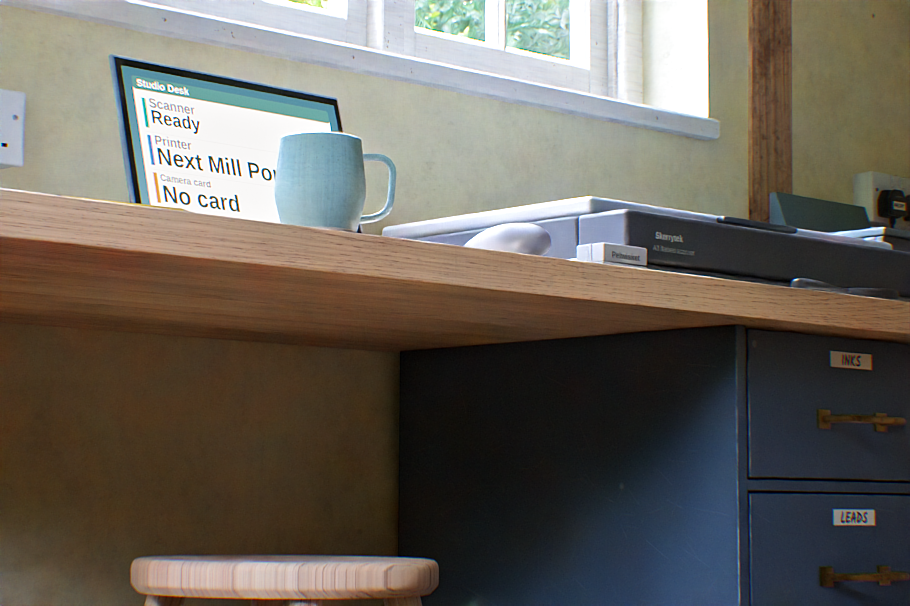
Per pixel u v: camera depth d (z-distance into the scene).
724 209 3.199
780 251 2.382
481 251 1.918
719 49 3.229
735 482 2.231
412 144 2.767
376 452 2.673
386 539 2.670
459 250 1.899
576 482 2.411
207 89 2.244
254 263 1.737
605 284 2.028
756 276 2.351
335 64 2.662
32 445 2.329
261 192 2.243
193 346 2.492
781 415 2.291
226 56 2.568
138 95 2.170
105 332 2.409
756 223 2.428
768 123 3.282
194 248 1.696
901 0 3.581
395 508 2.685
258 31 2.571
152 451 2.438
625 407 2.363
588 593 2.379
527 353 2.493
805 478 2.312
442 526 2.578
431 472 2.603
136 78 2.177
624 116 3.021
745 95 3.262
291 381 2.589
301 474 2.586
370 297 2.003
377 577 1.813
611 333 2.388
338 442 2.631
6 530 2.296
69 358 2.372
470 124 2.844
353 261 1.811
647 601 2.310
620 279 2.044
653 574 2.307
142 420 2.432
